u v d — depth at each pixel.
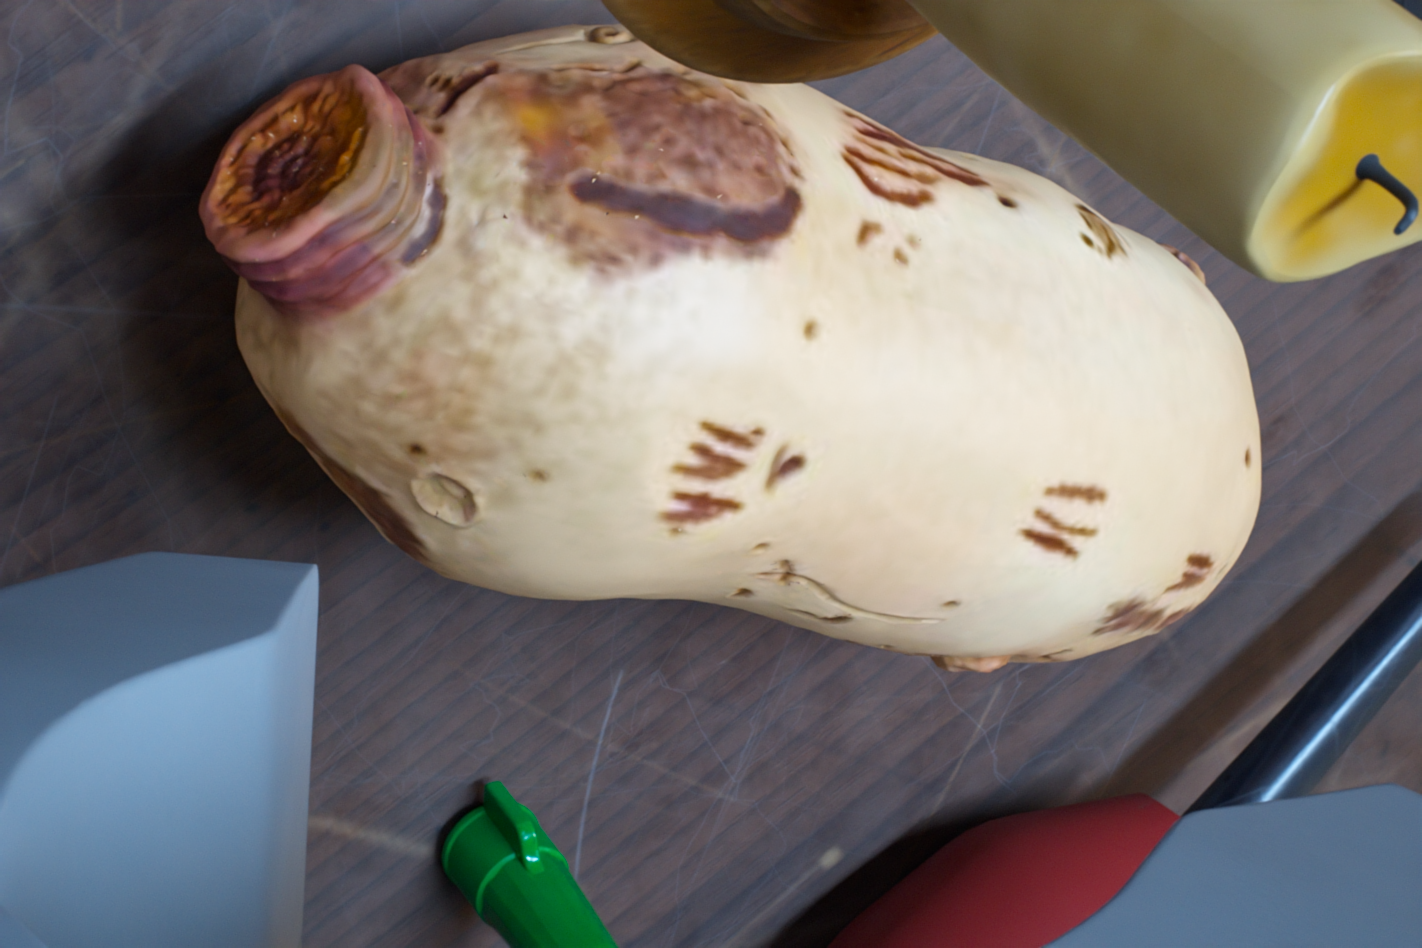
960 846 0.480
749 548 0.366
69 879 0.200
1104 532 0.386
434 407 0.349
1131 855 0.471
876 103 0.422
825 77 0.237
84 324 0.385
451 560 0.366
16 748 0.191
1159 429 0.389
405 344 0.347
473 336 0.346
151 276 0.386
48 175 0.374
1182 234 0.457
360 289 0.347
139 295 0.387
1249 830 0.206
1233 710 0.511
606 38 0.366
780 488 0.361
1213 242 0.190
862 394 0.361
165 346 0.392
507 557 0.362
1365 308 0.481
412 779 0.442
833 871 0.488
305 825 0.251
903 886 0.481
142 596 0.226
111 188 0.378
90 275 0.382
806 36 0.227
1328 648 0.514
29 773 0.190
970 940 0.464
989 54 0.204
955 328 0.367
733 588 0.376
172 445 0.399
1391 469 0.500
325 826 0.440
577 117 0.351
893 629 0.386
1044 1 0.198
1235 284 0.466
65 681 0.202
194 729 0.212
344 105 0.350
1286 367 0.479
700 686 0.458
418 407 0.349
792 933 0.491
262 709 0.219
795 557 0.370
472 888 0.442
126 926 0.209
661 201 0.349
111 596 0.225
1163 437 0.390
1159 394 0.389
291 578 0.236
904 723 0.480
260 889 0.225
